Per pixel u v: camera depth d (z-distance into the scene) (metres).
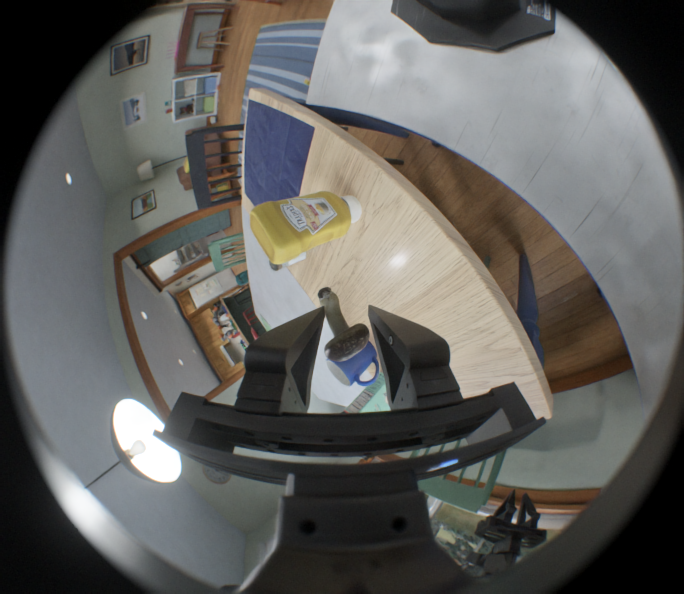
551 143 0.080
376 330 0.126
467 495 0.315
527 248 0.591
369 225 0.256
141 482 0.407
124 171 1.302
